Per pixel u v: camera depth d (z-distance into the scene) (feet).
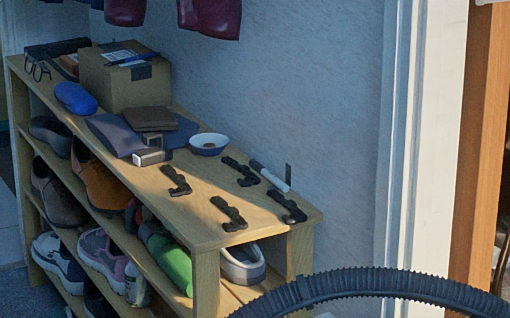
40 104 8.927
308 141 5.905
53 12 8.754
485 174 5.283
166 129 6.772
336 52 5.454
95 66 7.311
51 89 7.755
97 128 6.841
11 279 9.413
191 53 7.128
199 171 6.400
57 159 7.974
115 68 7.159
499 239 10.047
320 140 5.781
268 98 6.241
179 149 6.711
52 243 8.570
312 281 3.426
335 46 5.451
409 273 3.399
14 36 8.660
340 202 5.714
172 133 6.852
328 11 5.446
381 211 5.246
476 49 5.109
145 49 7.538
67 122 7.208
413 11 4.730
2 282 9.364
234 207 5.878
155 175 6.350
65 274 8.309
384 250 5.289
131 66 7.191
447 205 5.234
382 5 4.995
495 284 7.444
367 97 5.271
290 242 5.883
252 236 5.696
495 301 3.391
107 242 7.356
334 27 5.423
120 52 7.472
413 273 3.408
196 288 5.666
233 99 6.675
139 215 6.808
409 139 4.985
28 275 9.480
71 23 8.867
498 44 5.015
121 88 7.164
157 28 7.590
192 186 6.205
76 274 8.215
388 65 4.944
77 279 8.232
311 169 5.935
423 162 5.004
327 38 5.507
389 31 4.882
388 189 5.151
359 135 5.408
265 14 6.072
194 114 7.281
